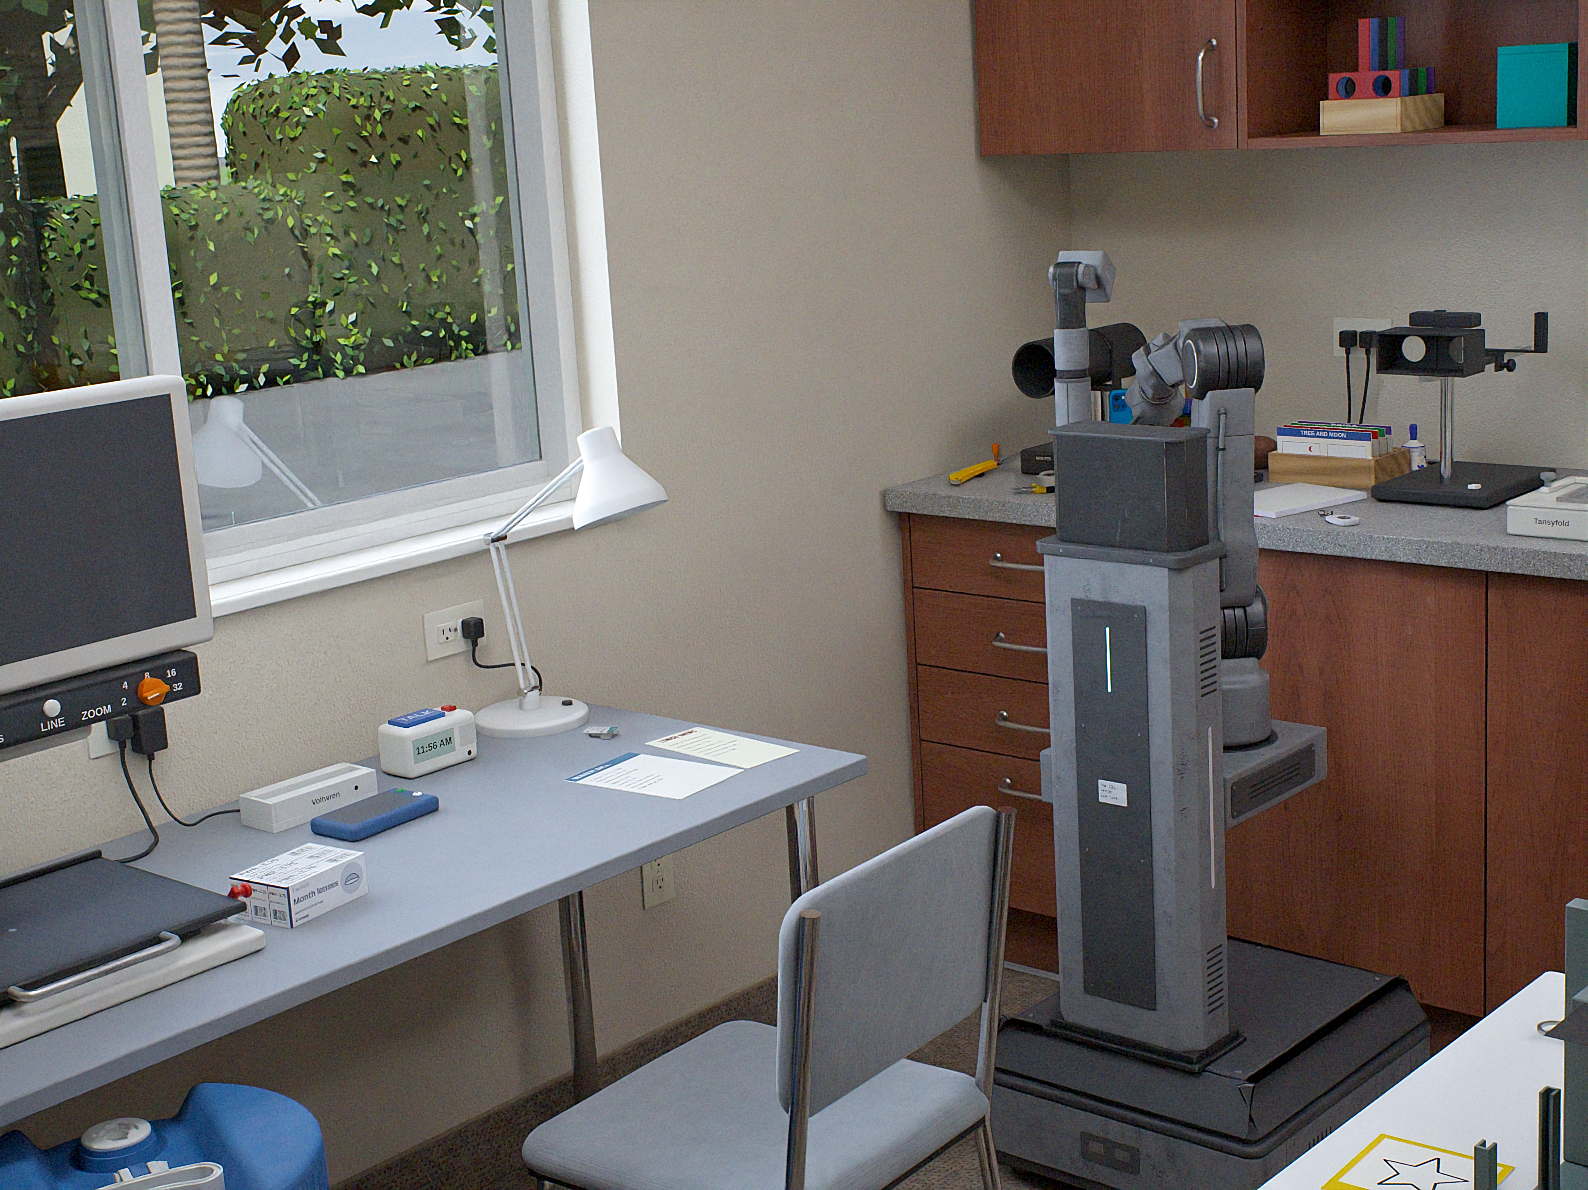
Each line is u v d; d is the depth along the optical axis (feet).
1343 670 11.990
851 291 13.270
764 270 12.701
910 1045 8.641
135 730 9.904
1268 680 11.174
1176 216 14.304
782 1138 8.745
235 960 8.393
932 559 13.648
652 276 12.062
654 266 12.065
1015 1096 11.257
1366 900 12.177
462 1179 11.642
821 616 13.359
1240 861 12.648
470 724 10.663
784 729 13.213
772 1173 8.459
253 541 10.897
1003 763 13.605
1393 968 12.153
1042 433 14.820
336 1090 11.029
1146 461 10.229
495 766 10.589
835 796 13.619
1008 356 14.464
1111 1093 10.893
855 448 13.437
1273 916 12.579
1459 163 13.040
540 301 12.028
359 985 11.069
